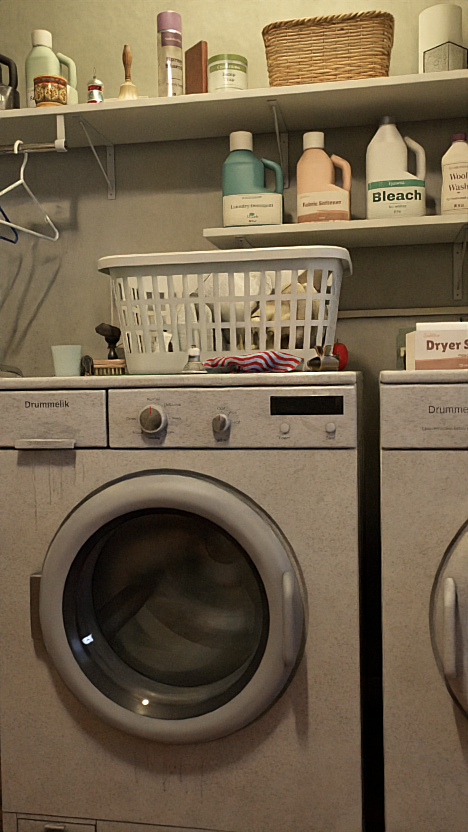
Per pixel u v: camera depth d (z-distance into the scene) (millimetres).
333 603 1355
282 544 1354
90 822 1465
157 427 1371
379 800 1779
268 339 1722
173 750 1425
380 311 2202
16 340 2423
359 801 1366
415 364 1379
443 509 1302
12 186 2032
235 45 2248
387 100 1995
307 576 1361
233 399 1364
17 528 1458
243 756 1401
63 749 1465
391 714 1337
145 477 1380
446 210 1934
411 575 1318
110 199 2342
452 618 1218
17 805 1489
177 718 1379
